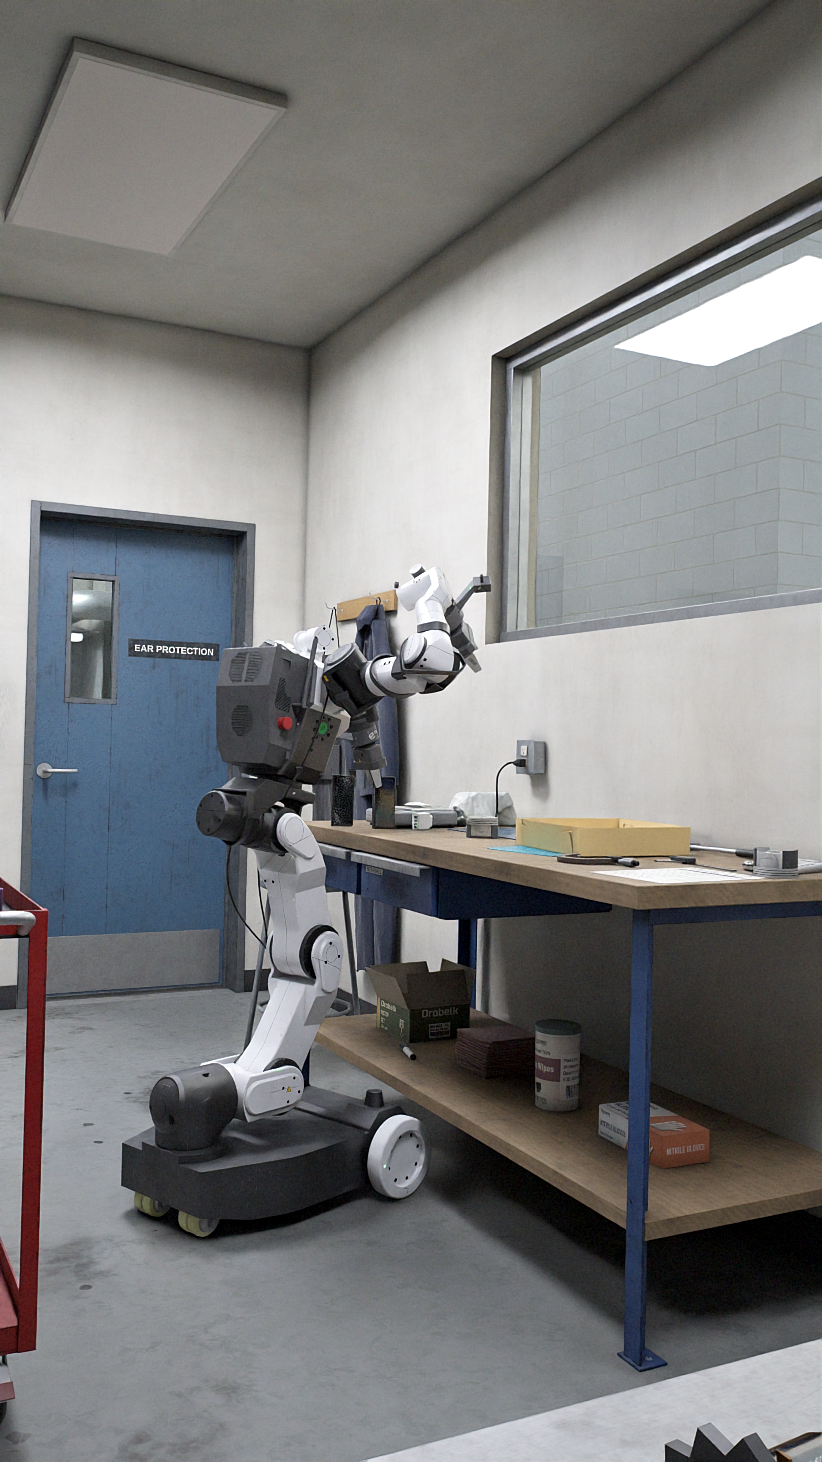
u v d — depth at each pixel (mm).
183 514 5442
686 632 3222
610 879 2339
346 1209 2997
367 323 5136
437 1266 2681
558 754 3750
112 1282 2565
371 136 3699
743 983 2992
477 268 4295
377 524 4989
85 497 5249
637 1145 2281
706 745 3138
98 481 5274
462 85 3401
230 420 5542
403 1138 3088
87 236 4386
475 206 4162
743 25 3089
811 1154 2671
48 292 5062
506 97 3459
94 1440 1987
